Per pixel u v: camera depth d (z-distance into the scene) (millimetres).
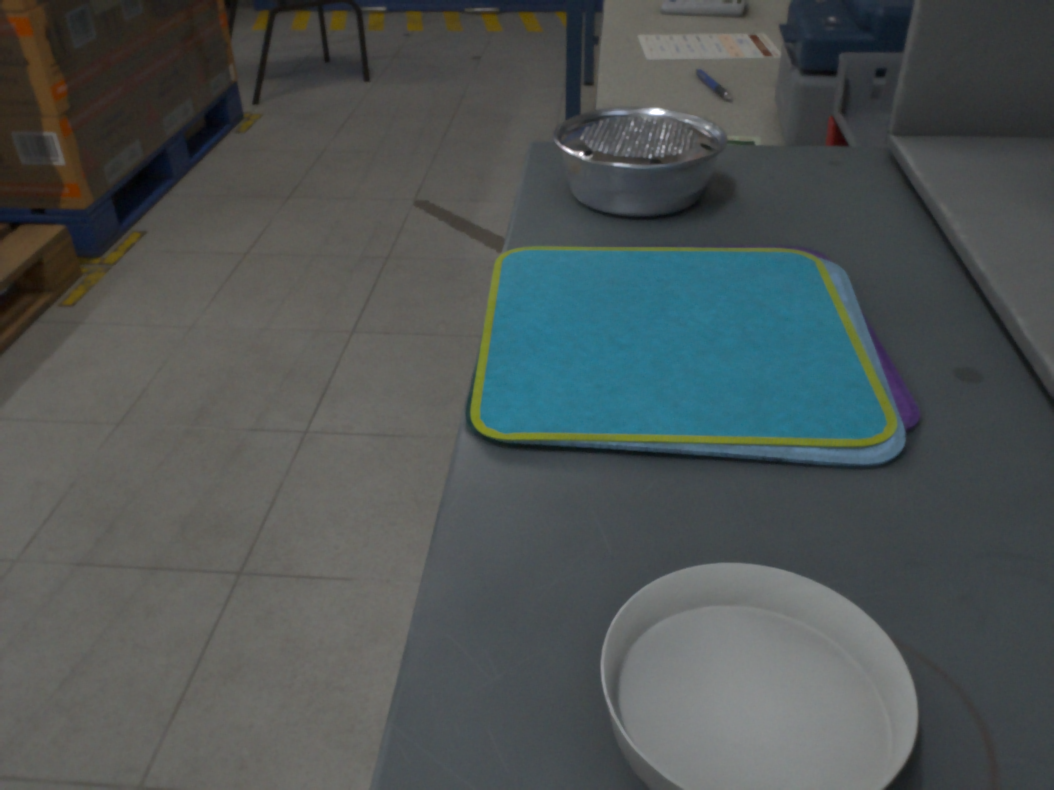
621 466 379
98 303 2367
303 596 1534
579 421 393
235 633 1472
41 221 2533
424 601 321
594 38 3729
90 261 2562
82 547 1637
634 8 1698
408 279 2450
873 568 330
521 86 3841
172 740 1313
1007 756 268
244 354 2155
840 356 431
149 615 1505
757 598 312
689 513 355
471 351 2152
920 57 613
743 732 275
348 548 1625
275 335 2224
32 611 1515
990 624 309
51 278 2357
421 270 2492
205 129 3388
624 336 449
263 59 3623
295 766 1277
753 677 291
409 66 4109
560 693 289
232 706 1359
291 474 1794
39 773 1274
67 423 1942
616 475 375
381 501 1726
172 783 1258
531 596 322
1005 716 279
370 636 1463
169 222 2771
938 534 344
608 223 573
